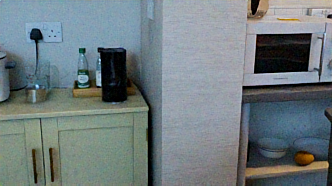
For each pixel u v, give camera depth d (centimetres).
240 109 143.6
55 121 139.9
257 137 203.4
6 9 159.6
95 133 145.1
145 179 154.3
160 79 136.5
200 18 131.0
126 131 147.8
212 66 136.6
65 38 167.9
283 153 177.8
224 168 148.6
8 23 161.1
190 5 129.1
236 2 132.5
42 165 143.0
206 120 141.5
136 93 163.1
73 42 169.1
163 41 130.1
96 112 141.3
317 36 153.1
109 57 143.3
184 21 130.0
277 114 202.5
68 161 145.5
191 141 142.3
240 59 138.4
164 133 139.0
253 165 175.6
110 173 150.8
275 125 204.0
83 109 141.3
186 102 137.8
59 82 172.2
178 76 134.6
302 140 199.8
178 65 133.6
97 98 155.2
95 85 171.5
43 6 162.5
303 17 171.6
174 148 141.5
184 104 137.9
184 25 130.4
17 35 163.1
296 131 208.0
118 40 173.4
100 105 146.2
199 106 139.4
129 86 171.5
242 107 151.4
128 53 176.0
